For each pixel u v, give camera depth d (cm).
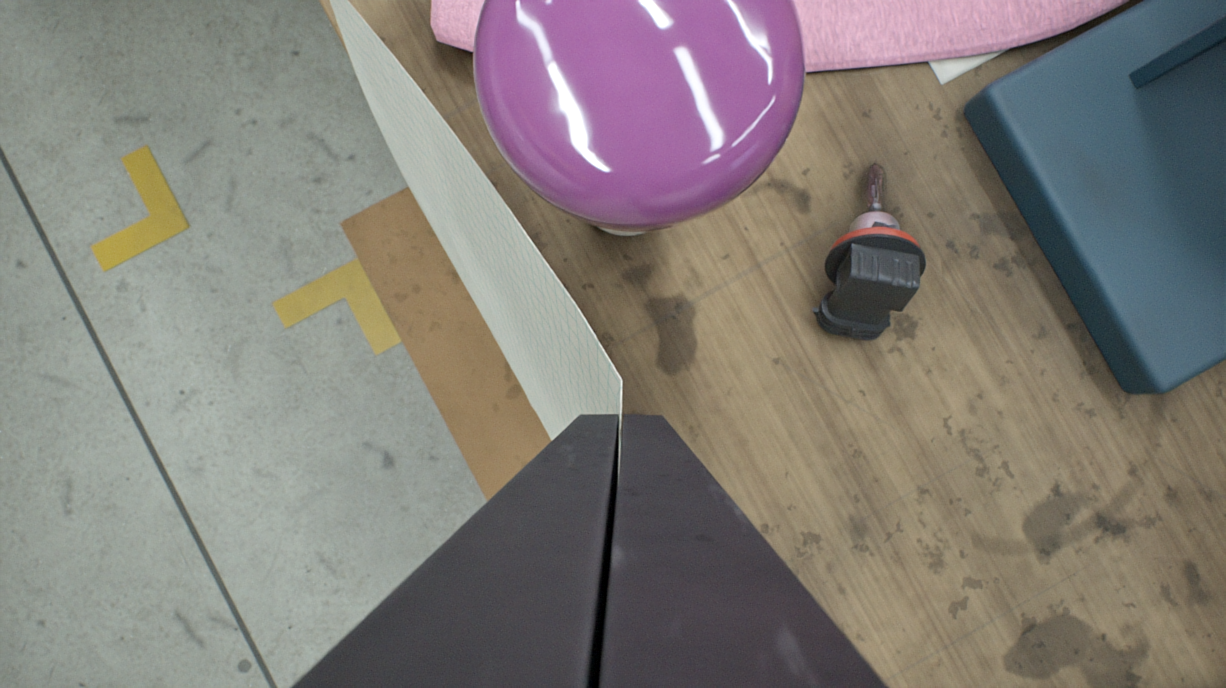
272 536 106.1
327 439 107.0
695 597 6.1
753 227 28.6
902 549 28.0
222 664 105.0
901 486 28.2
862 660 5.2
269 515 106.3
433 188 25.3
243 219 108.6
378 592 105.9
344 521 106.4
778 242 28.6
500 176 28.6
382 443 107.1
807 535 28.0
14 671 104.4
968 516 28.2
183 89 109.5
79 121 109.0
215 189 108.8
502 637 5.4
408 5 28.9
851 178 28.8
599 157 15.4
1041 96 26.9
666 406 28.2
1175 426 28.5
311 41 110.2
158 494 106.2
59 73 109.3
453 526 106.6
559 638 5.4
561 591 6.2
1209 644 28.0
